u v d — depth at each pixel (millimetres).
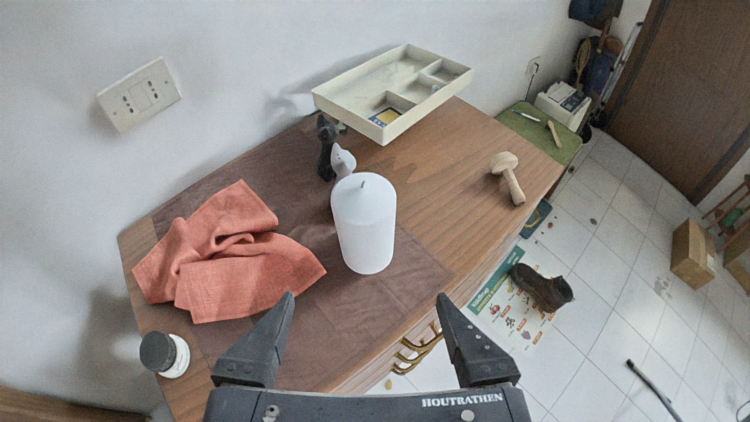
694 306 1047
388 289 386
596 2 996
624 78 1534
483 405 110
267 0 397
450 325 165
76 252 398
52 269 367
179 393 297
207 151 506
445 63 572
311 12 462
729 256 1121
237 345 140
